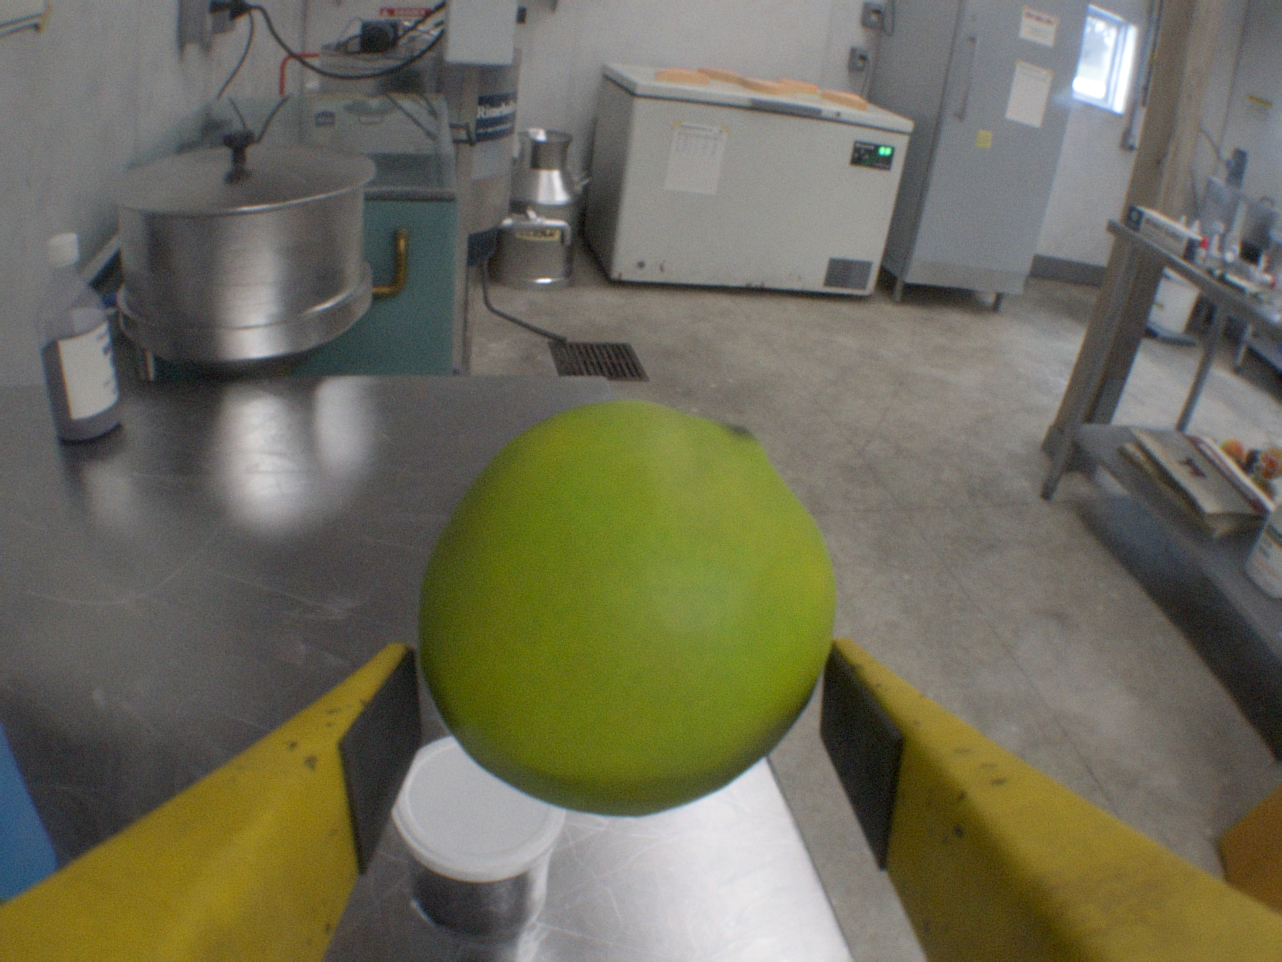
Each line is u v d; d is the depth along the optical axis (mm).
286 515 592
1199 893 55
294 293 745
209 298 707
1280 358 3723
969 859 79
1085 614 2030
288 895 82
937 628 1934
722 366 3011
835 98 3437
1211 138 4418
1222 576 1779
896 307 3827
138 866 67
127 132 1238
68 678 428
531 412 759
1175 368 3853
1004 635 1933
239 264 700
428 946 340
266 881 77
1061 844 71
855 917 1269
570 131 3807
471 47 1732
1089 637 1950
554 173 3238
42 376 975
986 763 92
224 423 684
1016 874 69
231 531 568
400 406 741
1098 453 2253
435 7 1813
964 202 3564
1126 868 63
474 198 2300
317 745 101
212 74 1793
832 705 139
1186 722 1693
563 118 3765
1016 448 2779
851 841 1407
